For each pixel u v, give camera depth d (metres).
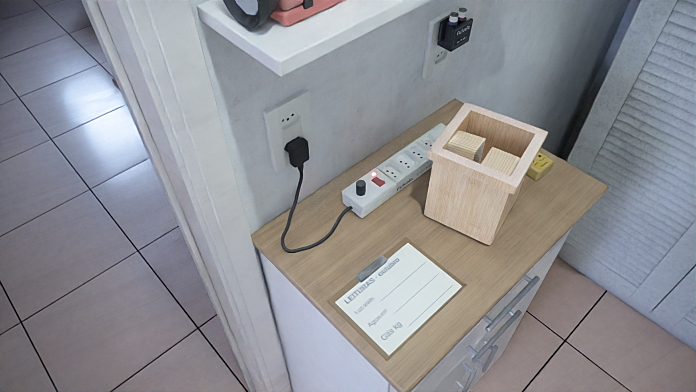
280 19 0.498
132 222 1.956
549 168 0.920
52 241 1.897
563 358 1.573
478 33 1.003
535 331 1.636
